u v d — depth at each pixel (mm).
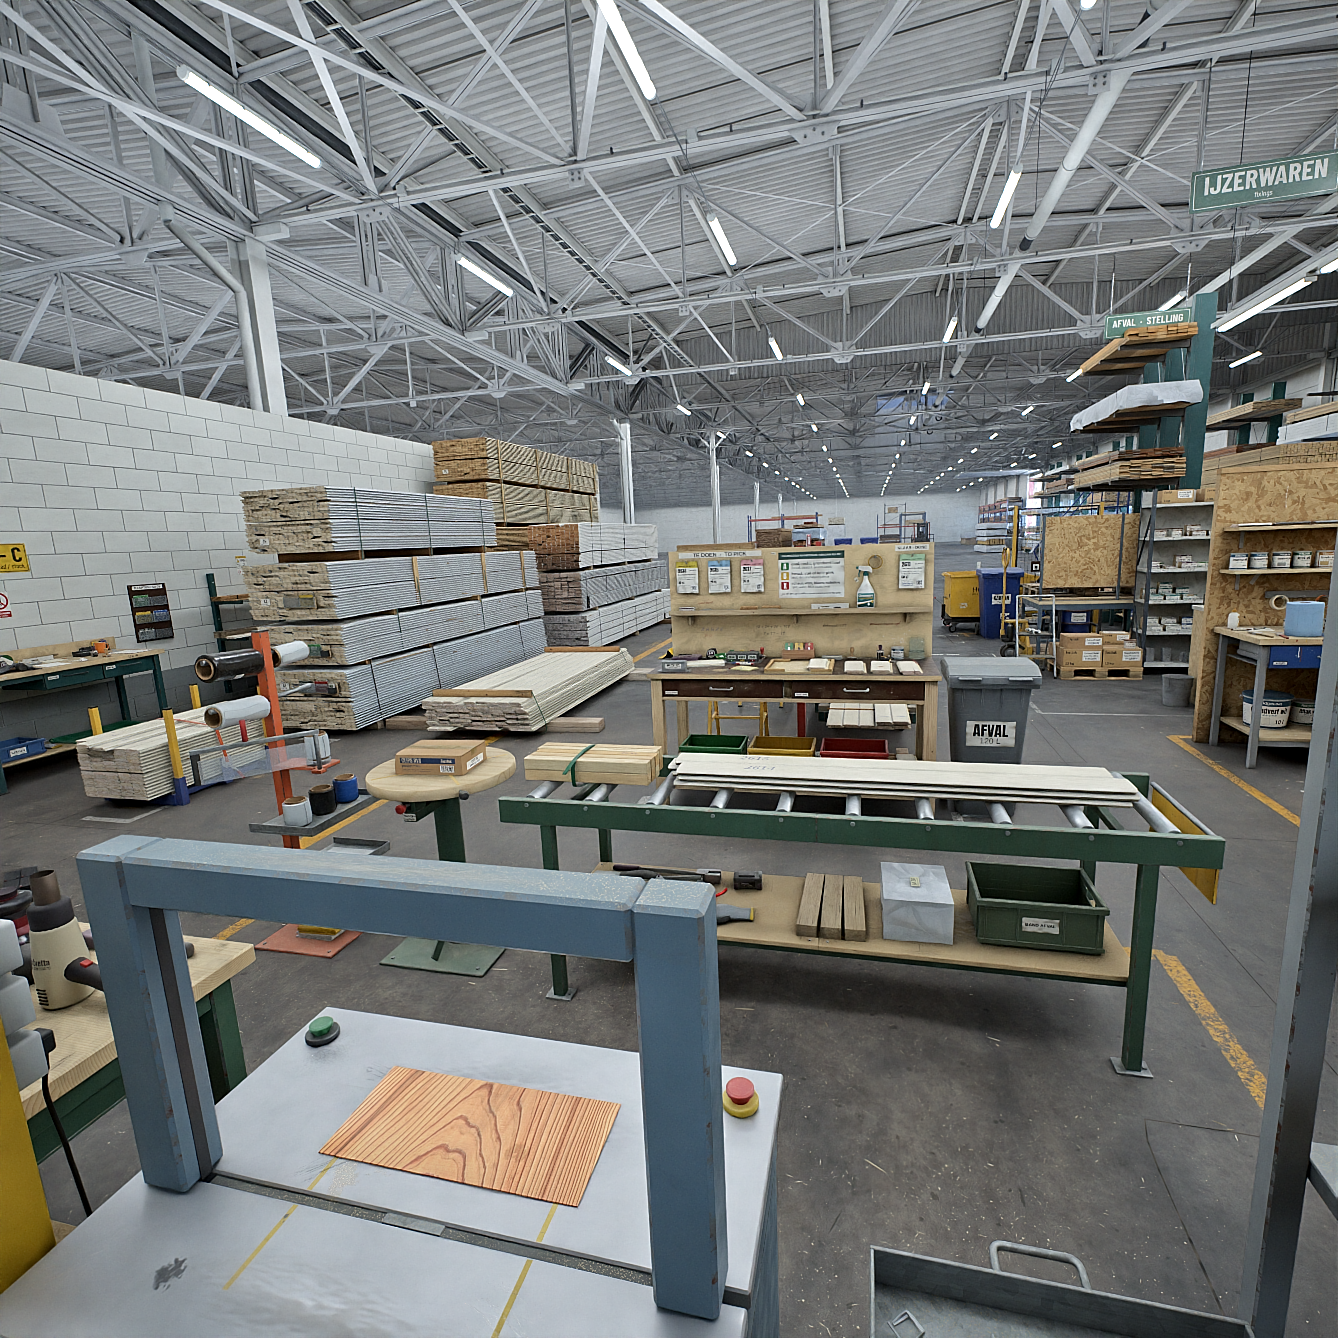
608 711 7279
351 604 6632
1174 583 7960
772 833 2362
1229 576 5195
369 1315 850
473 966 2915
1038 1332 820
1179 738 5584
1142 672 7893
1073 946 2342
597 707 7477
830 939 2488
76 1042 1207
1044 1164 1917
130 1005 972
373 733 6792
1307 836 878
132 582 6950
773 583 4668
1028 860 3659
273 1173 1051
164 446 7258
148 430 7095
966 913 2618
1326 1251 1660
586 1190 1002
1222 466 13267
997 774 2413
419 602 7613
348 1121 1138
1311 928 879
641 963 757
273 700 3141
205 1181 1069
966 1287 852
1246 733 4958
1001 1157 1944
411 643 7467
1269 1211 958
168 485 7302
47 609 6229
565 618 10849
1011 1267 1654
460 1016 2625
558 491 14064
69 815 4911
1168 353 12042
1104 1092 2150
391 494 7200
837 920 2524
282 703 6765
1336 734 834
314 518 6413
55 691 6295
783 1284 1638
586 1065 1242
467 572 8591
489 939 800
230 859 905
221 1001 1459
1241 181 6624
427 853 4050
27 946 1388
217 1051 1463
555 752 2823
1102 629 11428
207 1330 841
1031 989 2642
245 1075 1517
